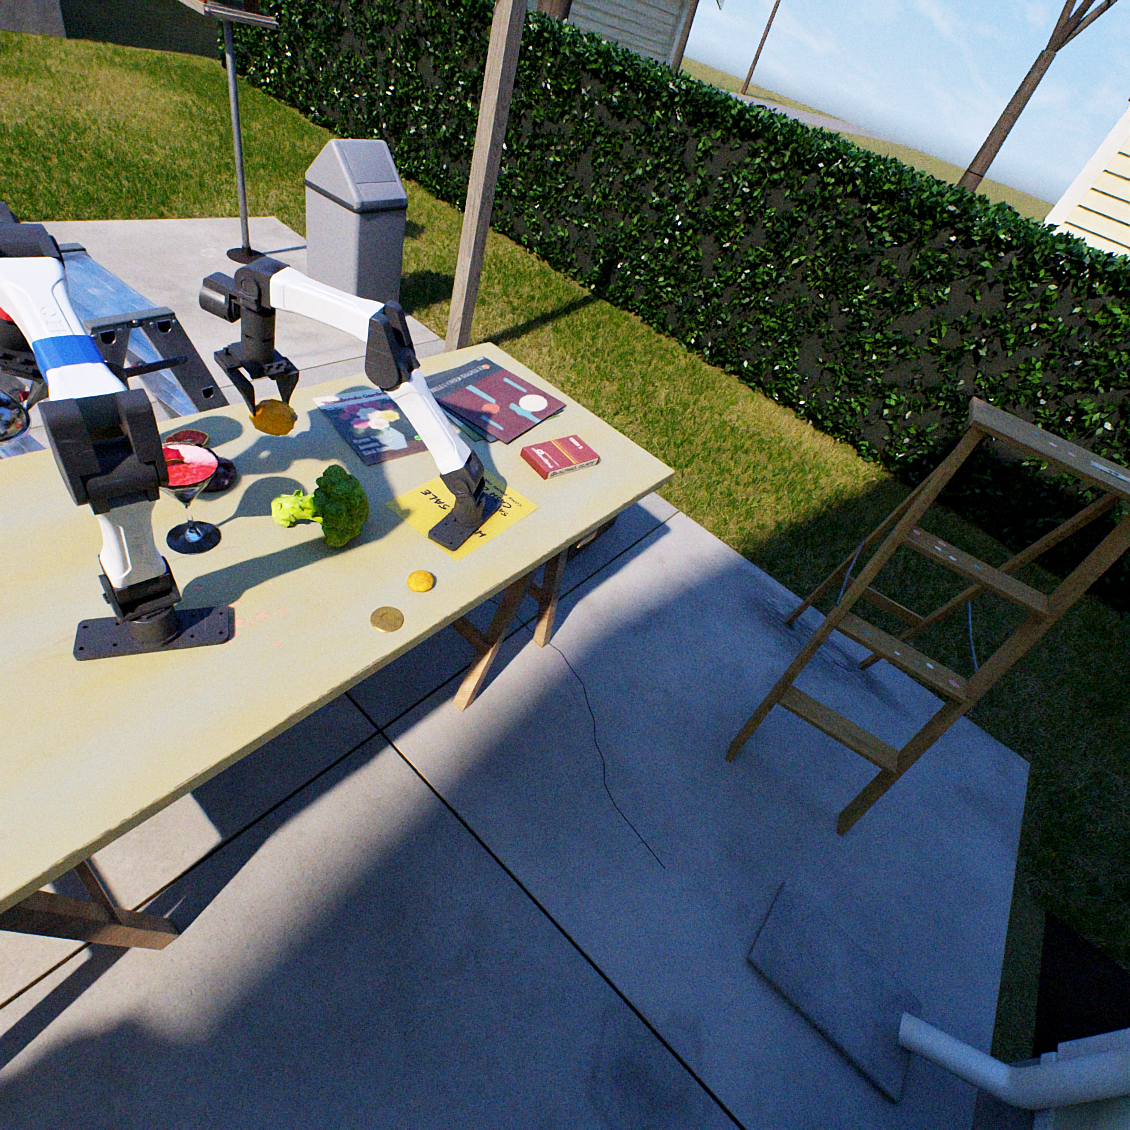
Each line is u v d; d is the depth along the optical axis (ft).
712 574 8.578
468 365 5.811
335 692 3.140
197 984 3.974
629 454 5.532
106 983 3.856
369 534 3.940
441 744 5.654
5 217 2.243
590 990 4.563
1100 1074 3.720
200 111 16.739
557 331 12.892
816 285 12.074
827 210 11.450
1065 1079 3.905
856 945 5.263
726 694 7.057
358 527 3.748
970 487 11.617
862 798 6.026
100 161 12.596
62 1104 3.427
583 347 12.772
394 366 3.437
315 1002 4.073
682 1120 4.161
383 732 5.589
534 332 12.670
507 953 4.588
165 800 2.563
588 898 5.032
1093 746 8.014
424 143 16.787
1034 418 10.708
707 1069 4.408
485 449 4.971
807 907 5.388
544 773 5.731
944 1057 4.478
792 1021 4.787
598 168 13.987
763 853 5.752
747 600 8.380
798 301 12.403
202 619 3.131
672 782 6.036
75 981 3.822
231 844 4.598
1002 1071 4.306
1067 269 9.628
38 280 2.049
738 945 5.089
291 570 3.560
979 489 11.525
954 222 10.358
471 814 5.266
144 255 10.528
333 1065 3.875
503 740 5.860
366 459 4.444
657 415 11.436
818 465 11.806
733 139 12.006
